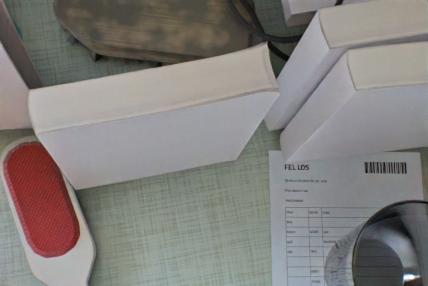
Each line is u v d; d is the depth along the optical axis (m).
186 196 0.526
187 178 0.530
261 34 0.502
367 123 0.437
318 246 0.527
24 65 0.430
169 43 0.501
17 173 0.495
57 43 0.544
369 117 0.421
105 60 0.544
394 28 0.367
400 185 0.543
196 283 0.513
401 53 0.364
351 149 0.519
